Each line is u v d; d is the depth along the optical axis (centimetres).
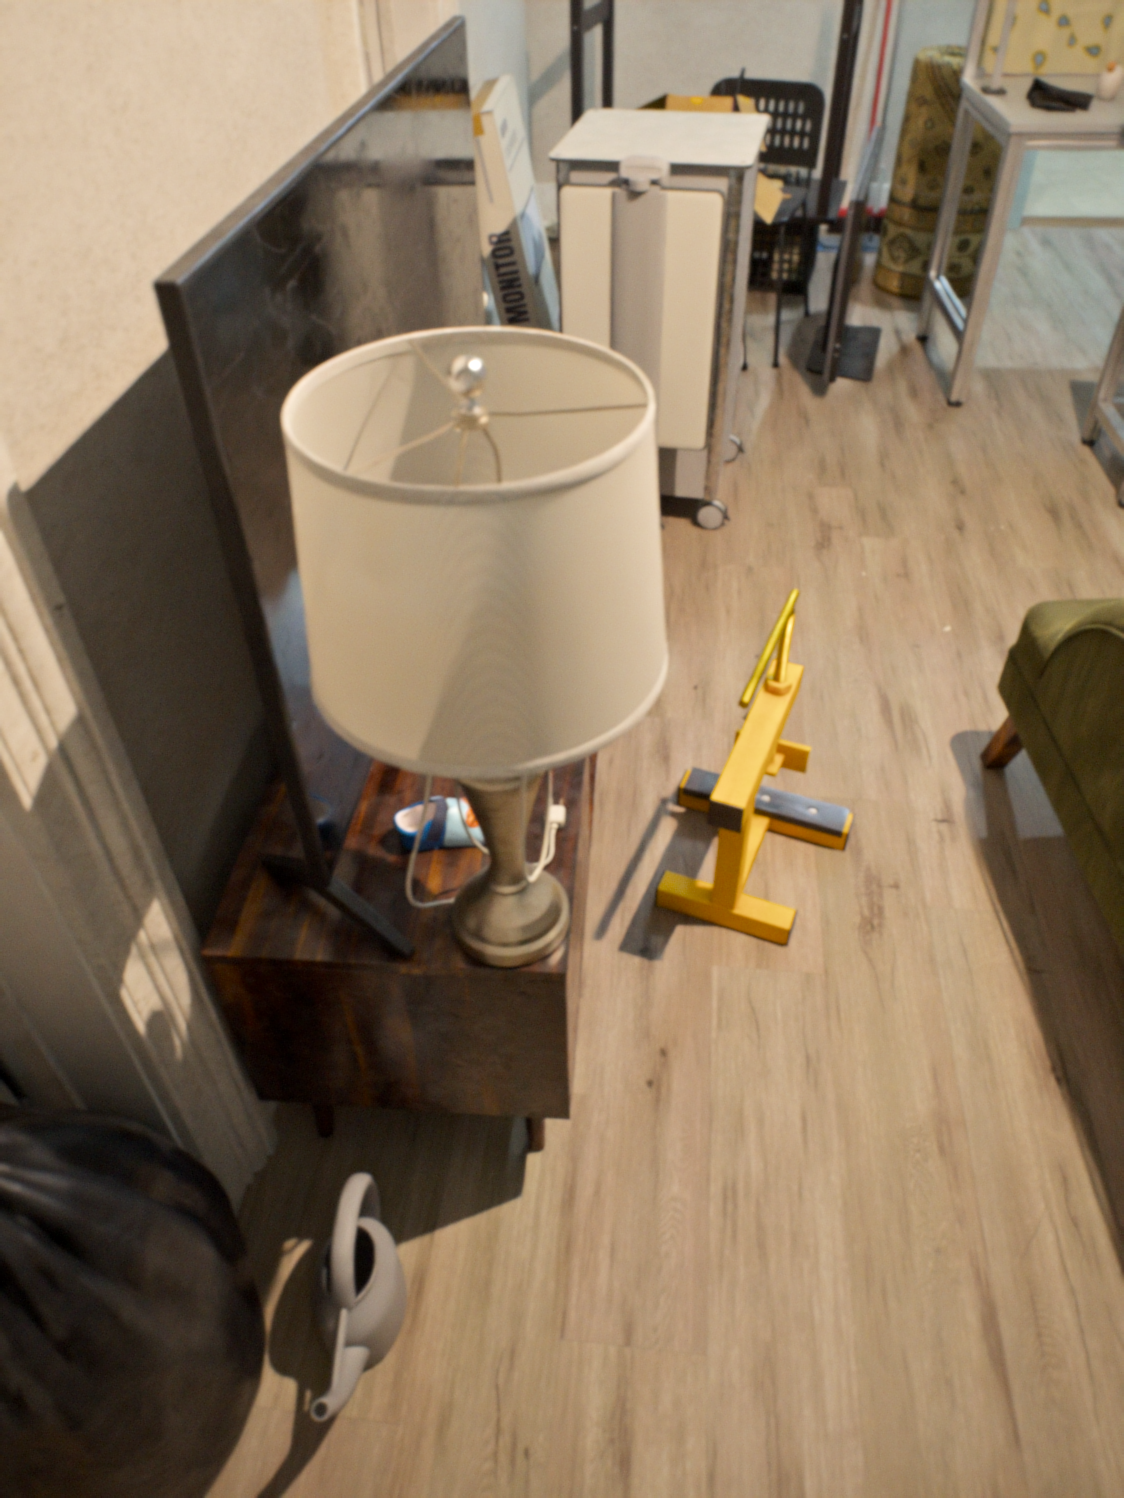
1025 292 402.5
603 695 86.1
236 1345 117.0
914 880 190.5
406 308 138.1
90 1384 95.7
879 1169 151.3
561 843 133.4
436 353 93.3
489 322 346.7
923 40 417.9
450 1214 147.7
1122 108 287.7
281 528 99.2
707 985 174.9
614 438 93.7
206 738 136.6
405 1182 151.2
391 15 251.7
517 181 301.1
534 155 456.4
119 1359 96.3
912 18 413.4
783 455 309.5
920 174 373.3
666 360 242.1
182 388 81.6
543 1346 134.9
